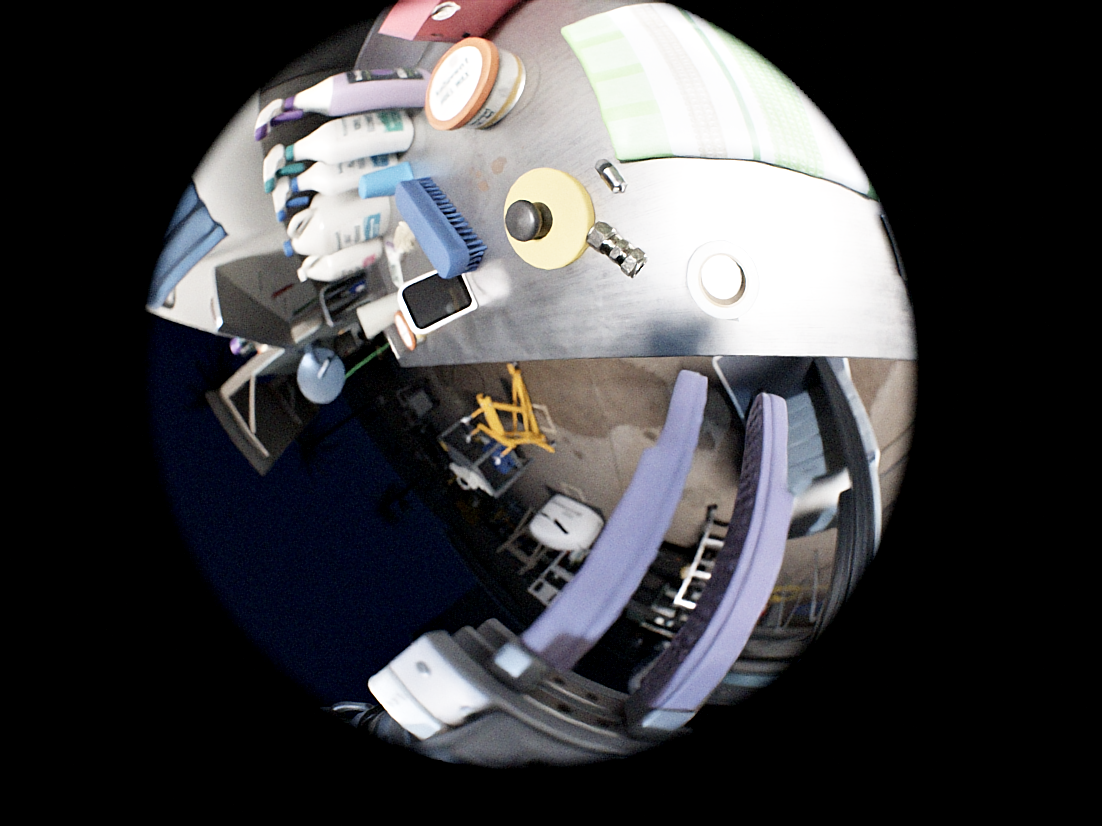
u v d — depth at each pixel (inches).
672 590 78.45
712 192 3.55
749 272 3.61
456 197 10.18
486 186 8.56
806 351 3.29
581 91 3.49
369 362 373.72
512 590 282.89
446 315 13.18
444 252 9.73
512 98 4.54
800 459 11.64
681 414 2.29
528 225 6.49
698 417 2.18
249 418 32.64
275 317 24.04
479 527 444.26
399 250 16.67
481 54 2.29
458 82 3.57
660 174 4.26
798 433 13.91
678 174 3.90
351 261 20.06
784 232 2.53
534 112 4.90
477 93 3.75
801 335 3.31
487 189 8.64
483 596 536.46
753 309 4.38
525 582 286.97
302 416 76.22
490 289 12.59
